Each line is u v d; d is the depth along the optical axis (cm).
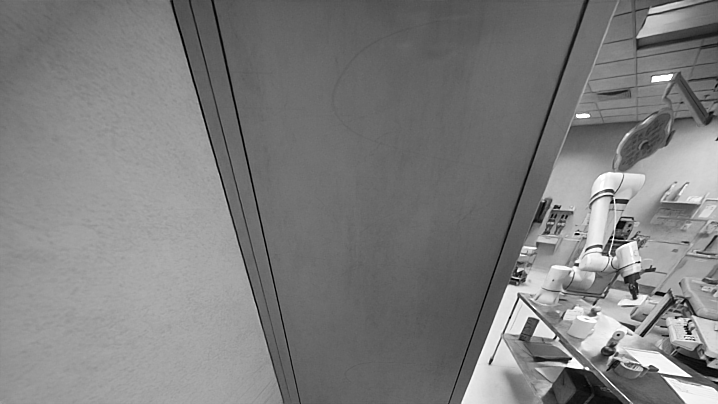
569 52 38.1
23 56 29.0
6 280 30.4
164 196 46.5
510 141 45.3
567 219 650.9
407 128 46.6
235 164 55.1
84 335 38.4
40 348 34.1
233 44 43.9
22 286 31.7
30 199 31.2
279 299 74.7
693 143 486.8
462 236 56.0
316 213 58.4
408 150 48.5
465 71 41.1
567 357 228.9
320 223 59.6
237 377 74.9
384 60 42.0
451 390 84.9
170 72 44.1
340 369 88.1
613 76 346.6
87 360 39.3
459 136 46.0
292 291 72.2
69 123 33.3
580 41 37.4
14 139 29.3
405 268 62.5
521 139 44.9
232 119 50.4
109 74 36.4
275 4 40.3
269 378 92.5
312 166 52.9
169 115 45.1
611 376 130.3
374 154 49.8
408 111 45.2
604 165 569.8
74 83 33.2
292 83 45.6
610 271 171.8
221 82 47.3
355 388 92.7
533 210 50.8
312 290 70.9
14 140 29.3
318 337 81.0
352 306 71.8
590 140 565.7
